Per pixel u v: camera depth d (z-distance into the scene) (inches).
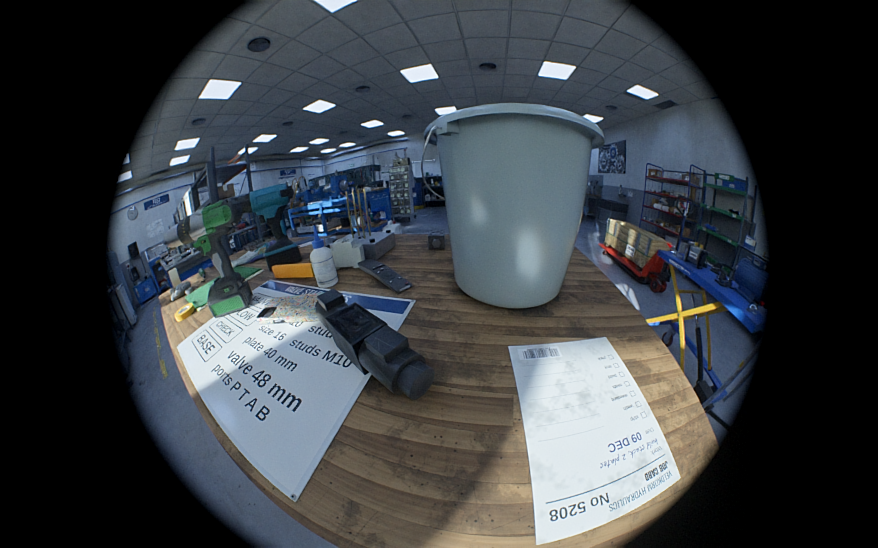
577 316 10.33
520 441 4.85
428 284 15.16
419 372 6.08
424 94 137.34
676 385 4.20
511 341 9.31
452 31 54.93
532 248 9.31
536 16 34.92
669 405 3.66
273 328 10.22
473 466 4.31
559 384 6.59
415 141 288.13
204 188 128.95
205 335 8.45
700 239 59.62
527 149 7.11
